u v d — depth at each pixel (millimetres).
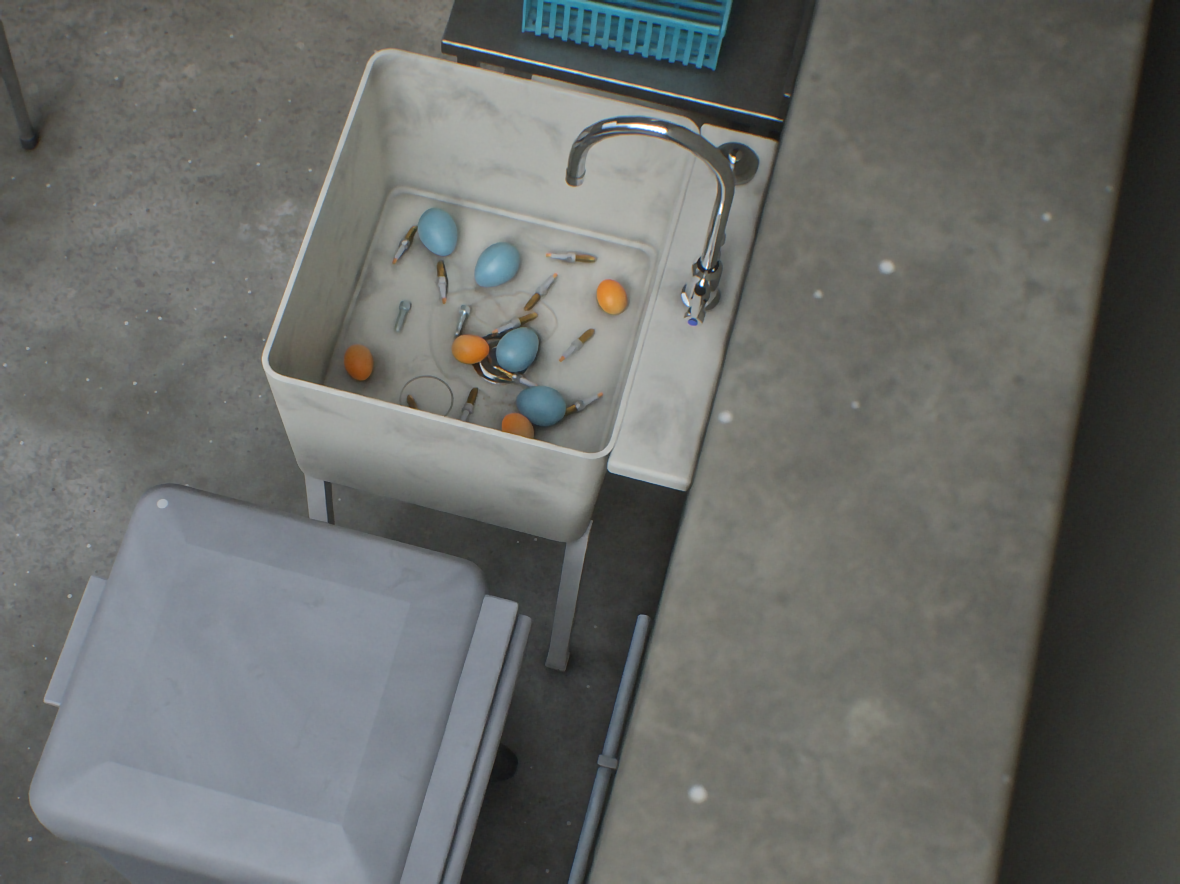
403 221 3077
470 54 2888
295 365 2787
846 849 852
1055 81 1005
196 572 2485
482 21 2892
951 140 992
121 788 2382
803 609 895
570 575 3024
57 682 2467
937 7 1023
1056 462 923
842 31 1017
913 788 863
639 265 3047
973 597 897
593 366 2979
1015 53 1012
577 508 2757
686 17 2895
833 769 866
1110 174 984
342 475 2890
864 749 870
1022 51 1013
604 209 3008
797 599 897
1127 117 999
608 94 3321
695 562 904
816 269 963
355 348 2941
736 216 2718
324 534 2517
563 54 2870
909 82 1005
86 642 2478
